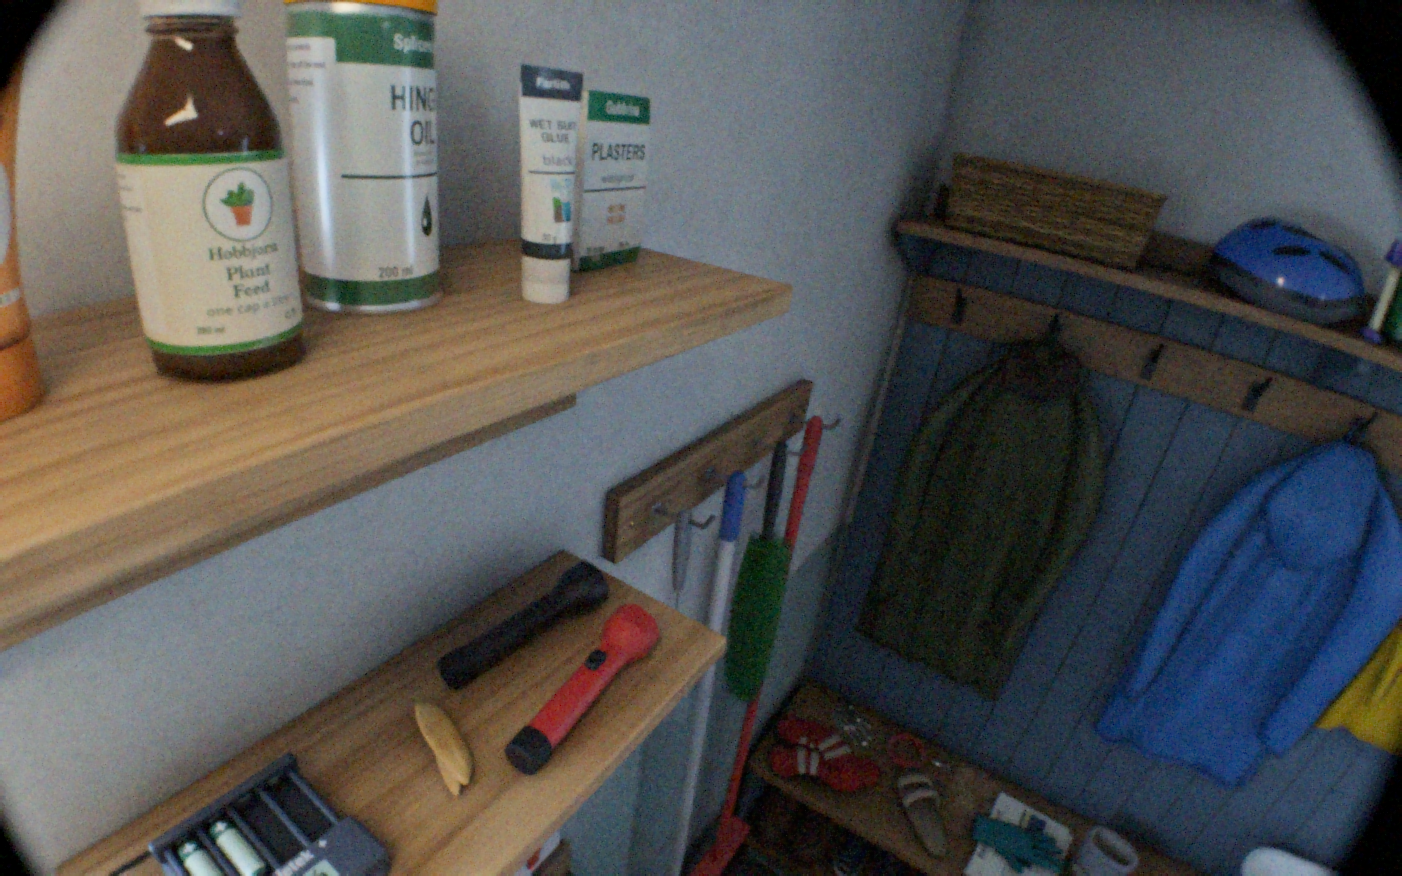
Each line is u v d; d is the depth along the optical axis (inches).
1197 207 44.73
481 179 17.82
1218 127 42.22
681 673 22.05
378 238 11.35
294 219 13.99
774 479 38.46
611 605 24.61
